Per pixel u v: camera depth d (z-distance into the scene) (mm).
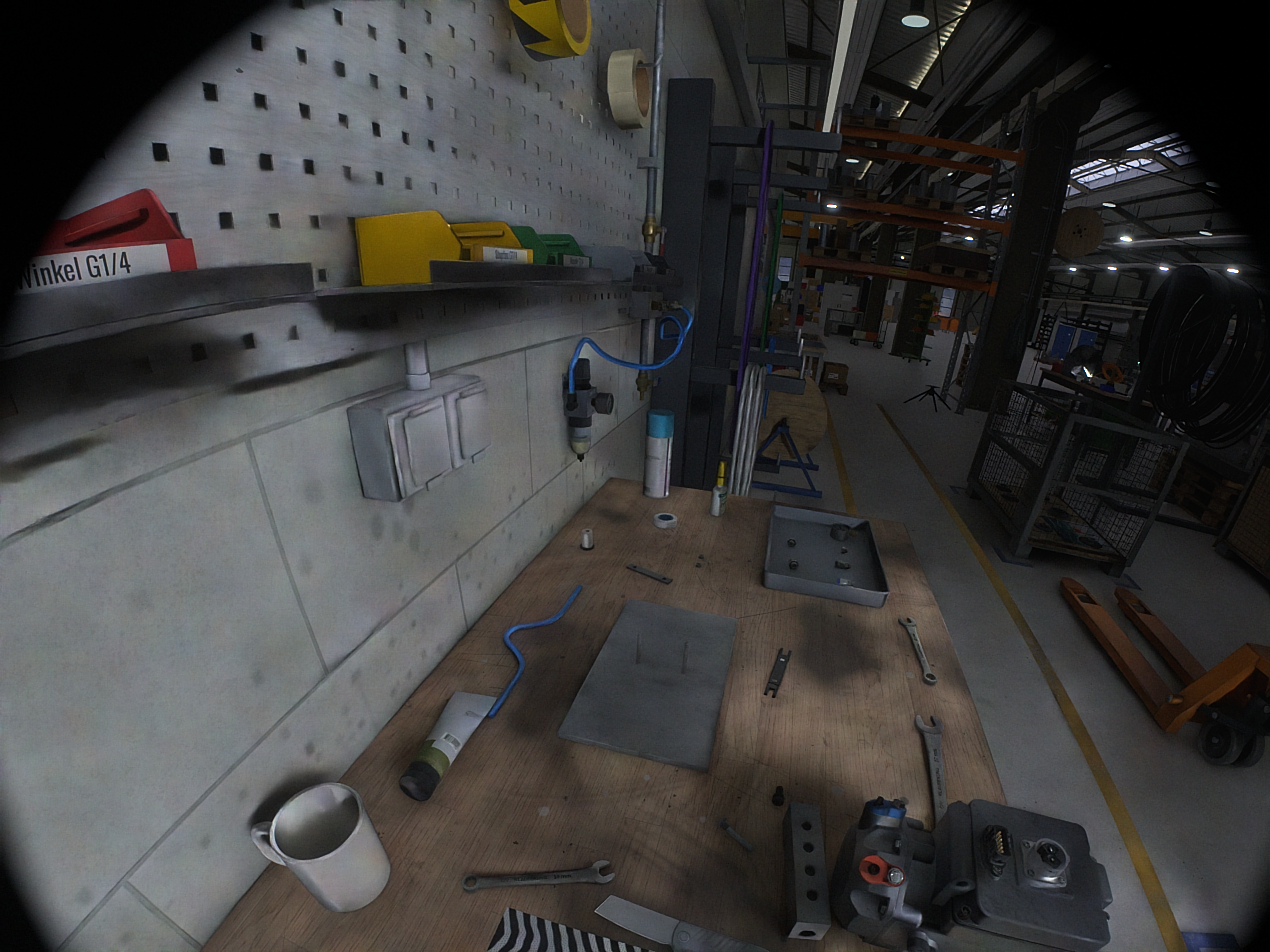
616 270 707
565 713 632
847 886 376
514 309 606
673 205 1291
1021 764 1653
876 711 658
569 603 824
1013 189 5355
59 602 239
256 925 378
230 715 379
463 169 443
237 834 393
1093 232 5820
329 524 460
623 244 927
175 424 295
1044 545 2972
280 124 255
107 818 276
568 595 855
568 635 765
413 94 350
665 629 773
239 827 395
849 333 17116
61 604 240
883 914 352
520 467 833
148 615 300
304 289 204
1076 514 3462
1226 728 1560
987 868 333
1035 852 327
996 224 5644
